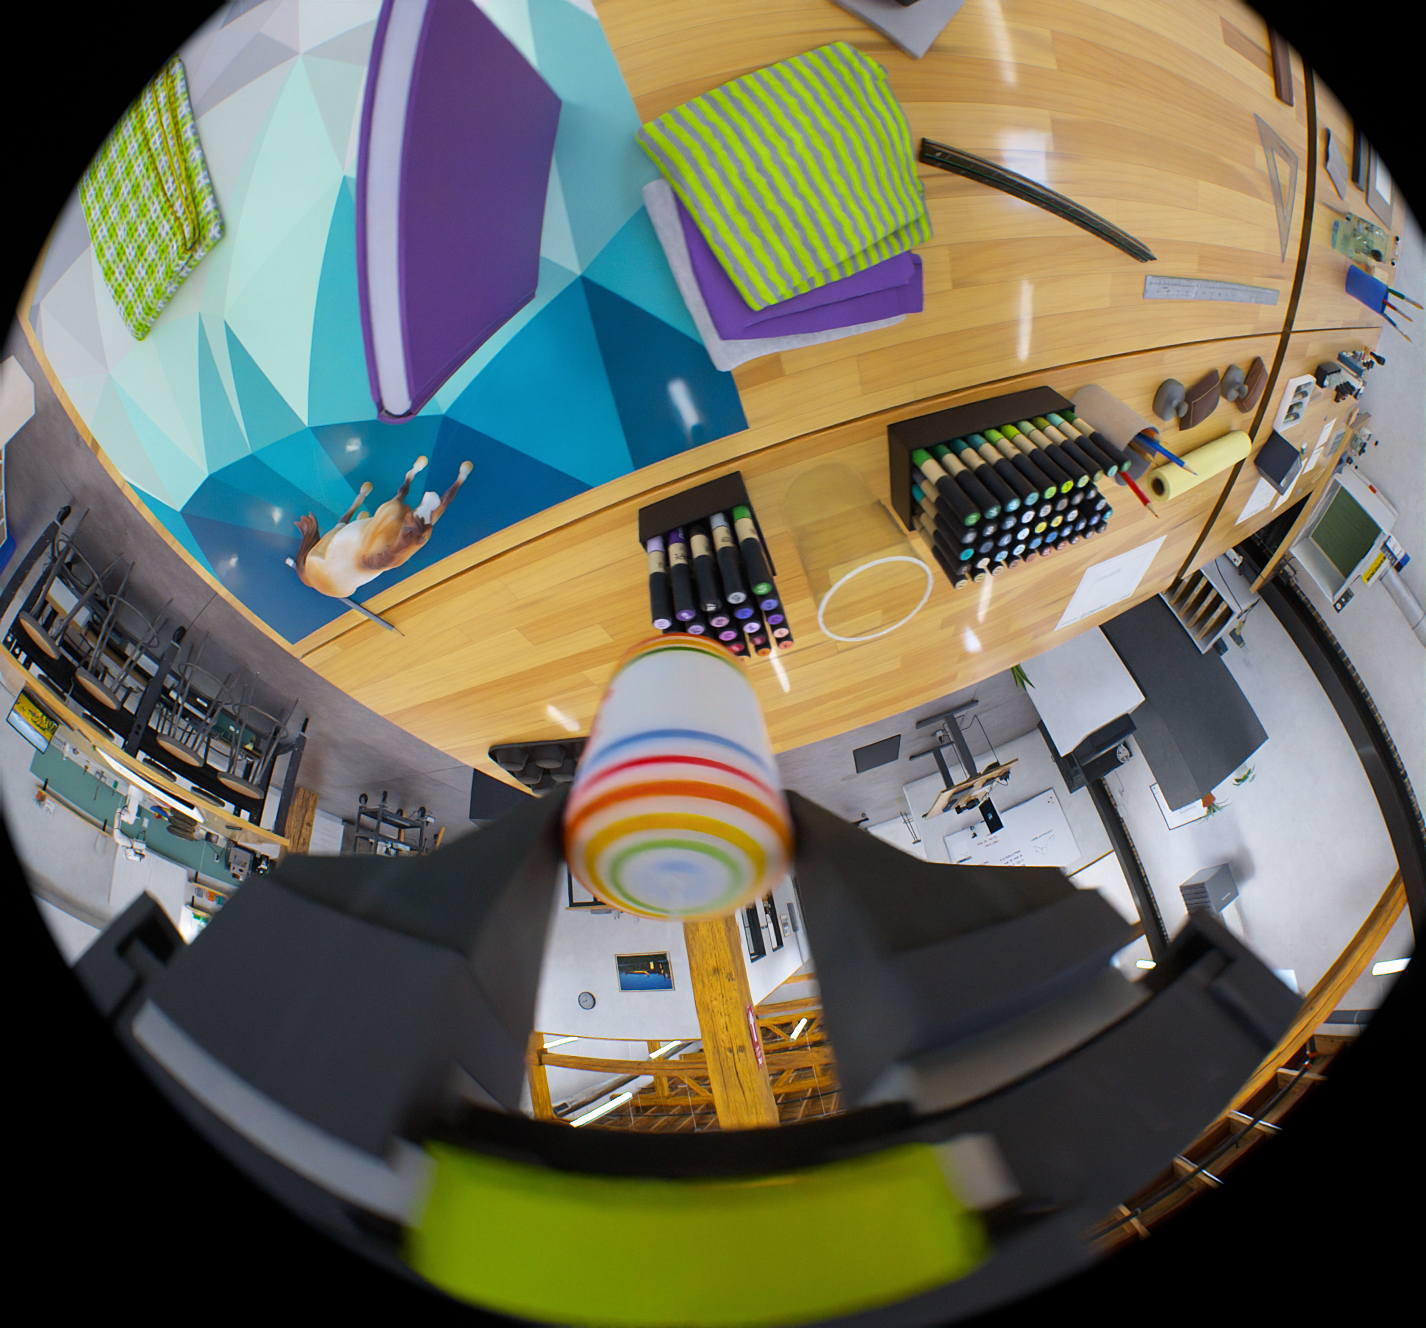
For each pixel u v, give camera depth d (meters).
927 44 0.146
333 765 2.789
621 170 0.214
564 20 0.119
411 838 4.691
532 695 0.641
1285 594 1.559
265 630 0.426
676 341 0.318
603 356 0.315
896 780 5.364
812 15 0.137
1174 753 1.998
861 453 0.431
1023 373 0.390
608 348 0.311
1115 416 0.355
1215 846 2.291
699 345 0.324
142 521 0.863
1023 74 0.155
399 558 0.235
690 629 0.356
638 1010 4.437
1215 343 0.346
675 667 0.116
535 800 0.082
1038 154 0.211
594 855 0.075
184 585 1.190
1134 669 2.423
